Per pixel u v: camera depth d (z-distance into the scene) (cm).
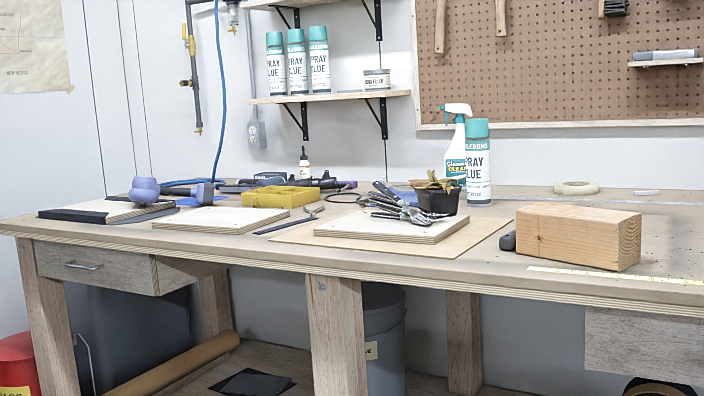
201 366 237.4
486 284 108.7
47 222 184.3
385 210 149.2
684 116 166.9
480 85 195.1
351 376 136.2
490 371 213.8
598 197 168.2
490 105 194.6
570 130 185.8
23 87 240.5
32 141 244.9
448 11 196.1
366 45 216.2
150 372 219.9
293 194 188.2
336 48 222.6
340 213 167.5
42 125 248.3
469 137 163.9
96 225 174.8
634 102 172.8
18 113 239.3
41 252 186.9
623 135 178.3
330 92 216.7
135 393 210.0
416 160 214.1
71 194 261.0
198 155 267.2
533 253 116.0
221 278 263.5
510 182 198.3
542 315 200.6
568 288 101.1
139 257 162.9
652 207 151.4
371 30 214.2
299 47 217.0
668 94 168.0
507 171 198.2
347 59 221.1
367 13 213.8
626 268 105.6
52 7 249.6
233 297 271.7
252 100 222.3
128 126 285.2
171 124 272.4
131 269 165.5
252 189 206.6
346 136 227.1
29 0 240.8
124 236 157.8
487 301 209.8
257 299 264.5
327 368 136.4
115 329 243.0
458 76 198.3
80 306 239.3
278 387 219.8
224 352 248.0
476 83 195.7
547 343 201.4
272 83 224.1
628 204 156.7
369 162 224.0
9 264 238.2
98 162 272.0
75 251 177.4
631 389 164.5
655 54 160.6
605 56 174.6
